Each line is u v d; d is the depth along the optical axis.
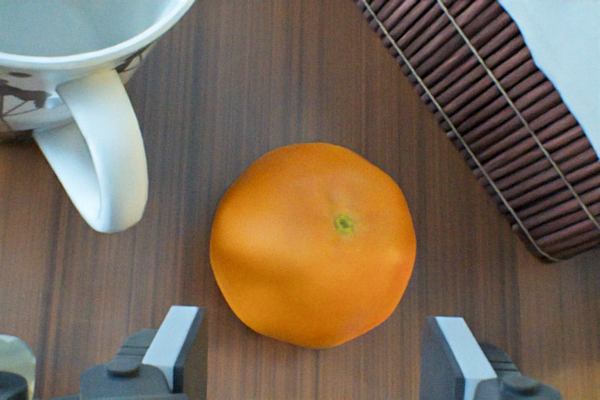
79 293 0.283
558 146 0.296
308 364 0.301
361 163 0.275
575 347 0.337
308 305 0.258
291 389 0.297
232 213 0.266
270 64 0.325
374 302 0.265
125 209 0.217
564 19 0.262
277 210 0.259
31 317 0.276
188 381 0.147
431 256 0.327
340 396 0.302
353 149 0.327
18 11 0.291
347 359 0.306
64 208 0.288
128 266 0.290
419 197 0.331
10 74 0.200
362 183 0.269
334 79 0.332
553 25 0.267
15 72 0.198
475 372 0.142
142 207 0.221
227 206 0.270
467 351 0.152
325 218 0.261
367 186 0.269
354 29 0.340
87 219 0.239
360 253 0.261
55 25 0.294
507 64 0.294
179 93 0.311
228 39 0.322
